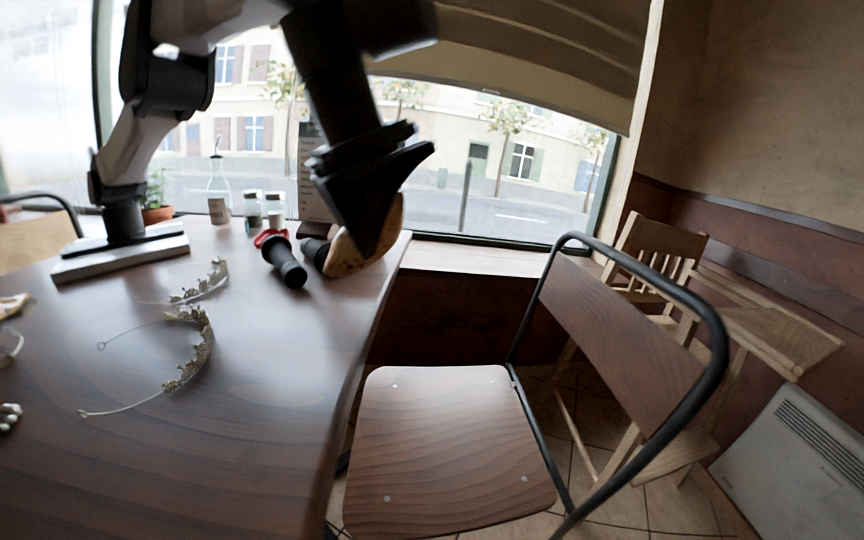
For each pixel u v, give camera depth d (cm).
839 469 26.0
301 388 14.7
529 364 115.4
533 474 35.8
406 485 29.8
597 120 80.6
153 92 10.2
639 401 28.3
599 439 87.7
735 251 70.9
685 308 44.0
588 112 79.5
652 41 73.6
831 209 41.6
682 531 50.9
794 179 51.4
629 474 25.0
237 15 10.2
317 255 29.1
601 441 86.8
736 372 54.7
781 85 50.3
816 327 37.1
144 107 10.4
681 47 73.6
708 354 61.9
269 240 27.8
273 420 11.6
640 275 32.8
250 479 7.8
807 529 26.4
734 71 65.6
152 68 9.1
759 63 55.6
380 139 17.2
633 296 74.8
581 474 72.5
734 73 65.8
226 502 6.2
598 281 42.6
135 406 6.8
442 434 40.3
